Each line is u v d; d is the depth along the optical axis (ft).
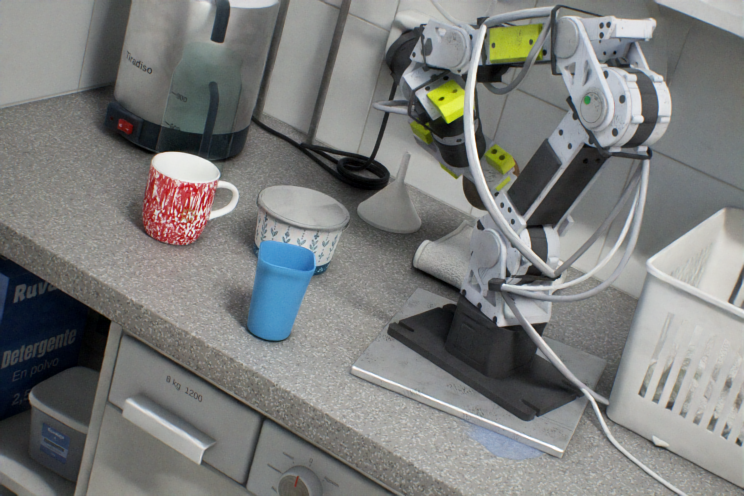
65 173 6.585
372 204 6.942
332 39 7.336
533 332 5.635
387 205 6.910
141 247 6.150
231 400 5.837
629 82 5.158
